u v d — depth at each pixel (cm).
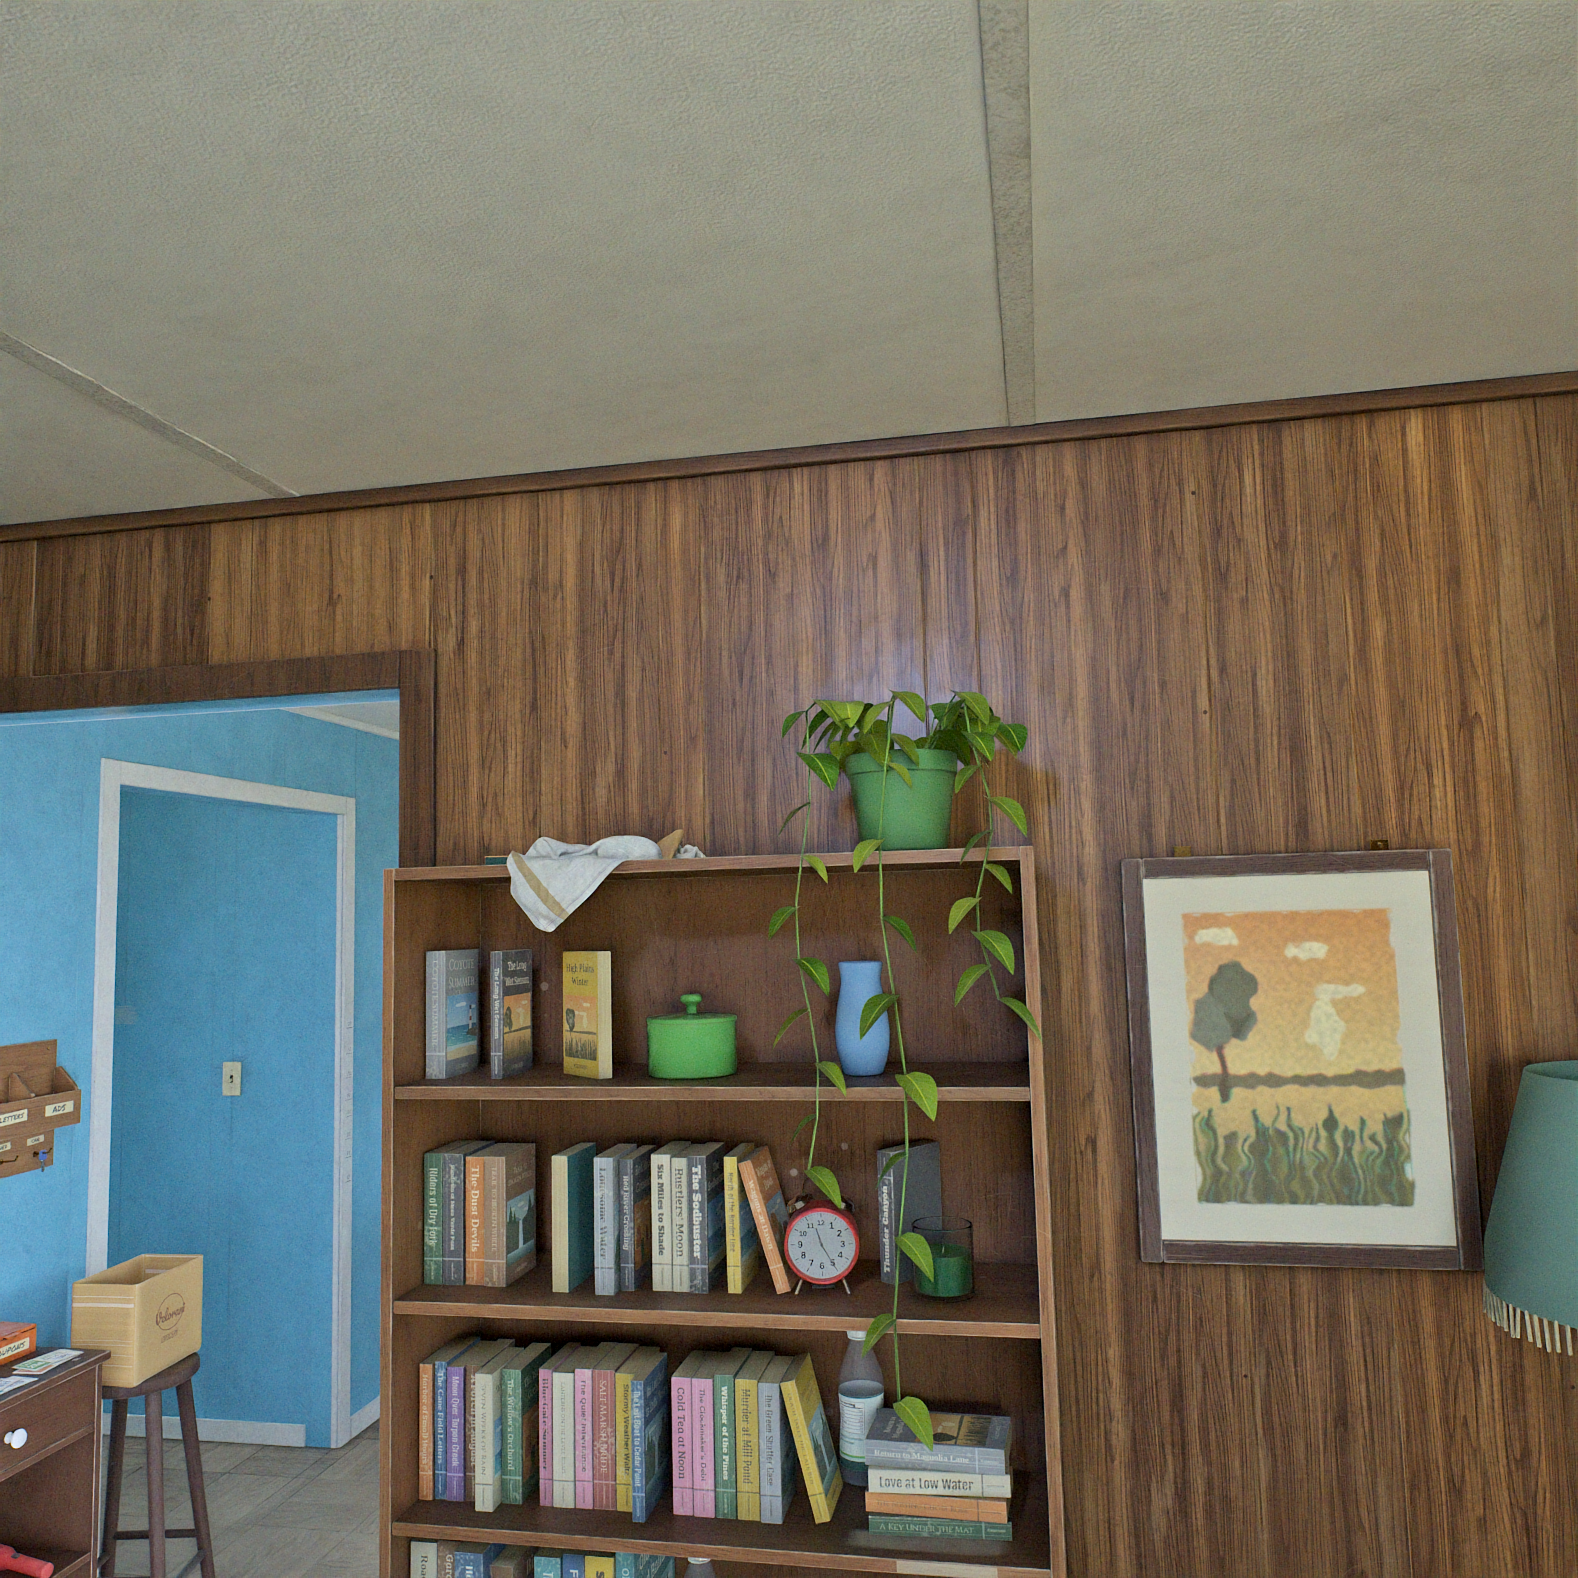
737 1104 188.9
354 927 443.5
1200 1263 174.3
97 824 324.7
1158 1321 176.7
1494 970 172.5
